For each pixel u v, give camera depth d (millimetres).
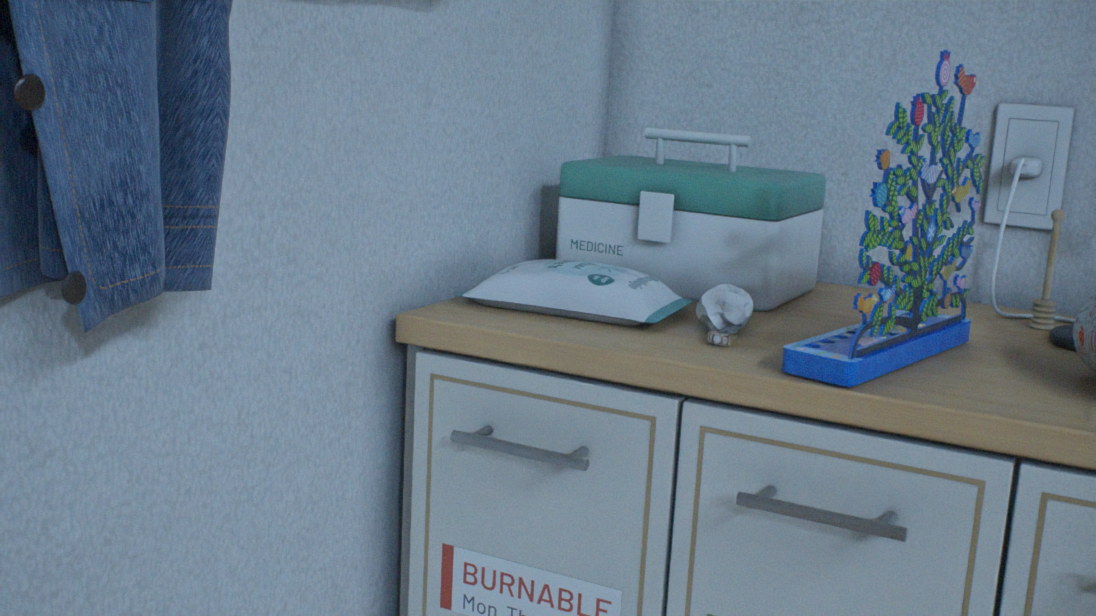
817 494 871
